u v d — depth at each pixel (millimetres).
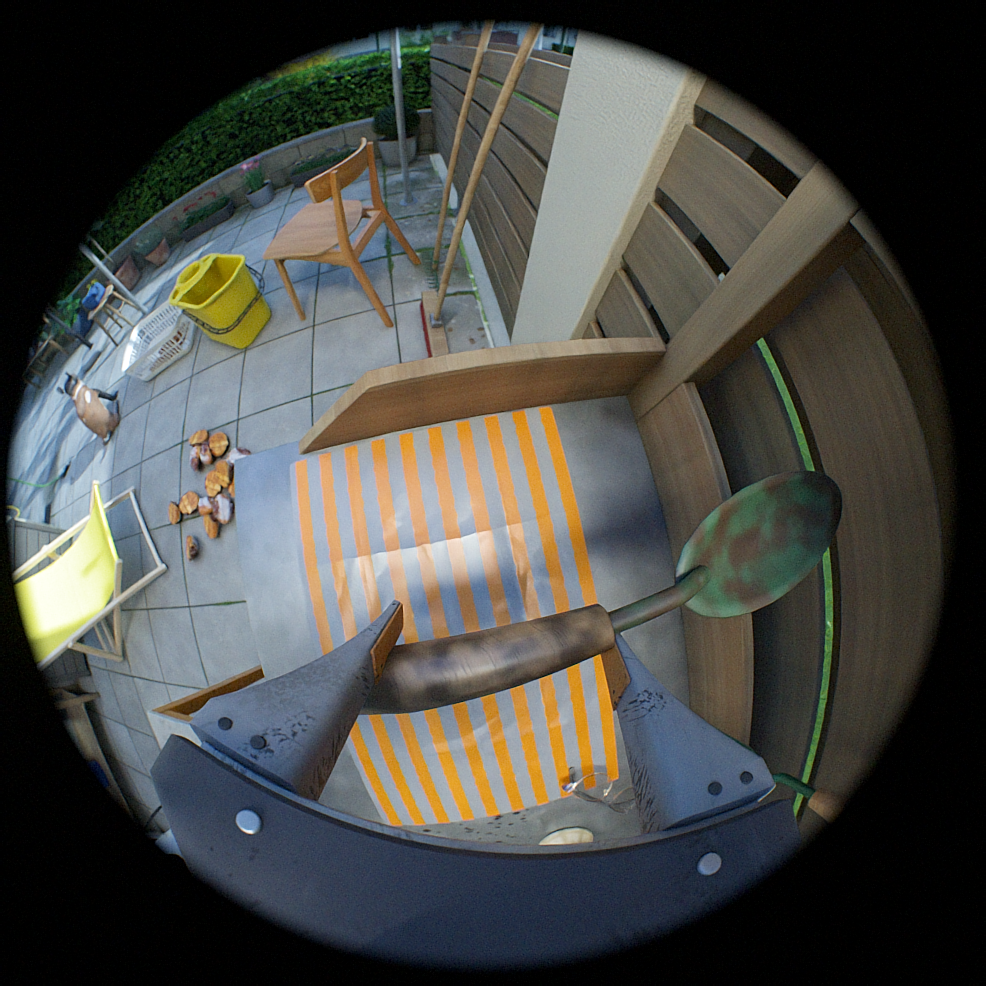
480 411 376
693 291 300
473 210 1220
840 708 138
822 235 76
